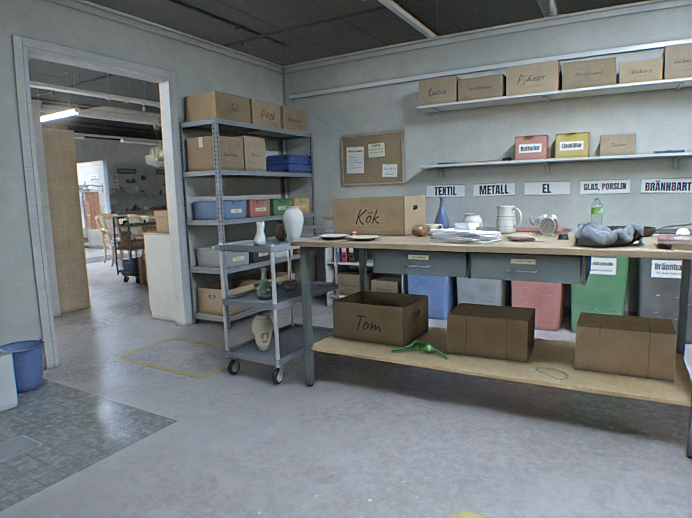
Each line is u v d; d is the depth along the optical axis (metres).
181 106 4.355
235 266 4.446
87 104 11.288
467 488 1.894
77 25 3.472
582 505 1.754
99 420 2.574
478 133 4.614
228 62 4.842
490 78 4.218
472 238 2.401
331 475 2.018
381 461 2.115
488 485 1.908
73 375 3.263
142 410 2.693
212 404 2.757
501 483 1.917
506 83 4.157
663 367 2.246
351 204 3.099
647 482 1.869
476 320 2.677
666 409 2.487
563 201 4.323
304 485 1.952
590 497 1.798
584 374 2.374
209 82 4.635
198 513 1.785
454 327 2.739
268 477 2.015
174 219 4.382
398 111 4.982
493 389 2.849
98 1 5.489
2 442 2.335
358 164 5.275
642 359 2.288
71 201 5.149
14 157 3.149
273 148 5.527
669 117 3.837
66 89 7.132
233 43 6.766
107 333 4.307
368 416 2.556
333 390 2.915
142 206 15.693
